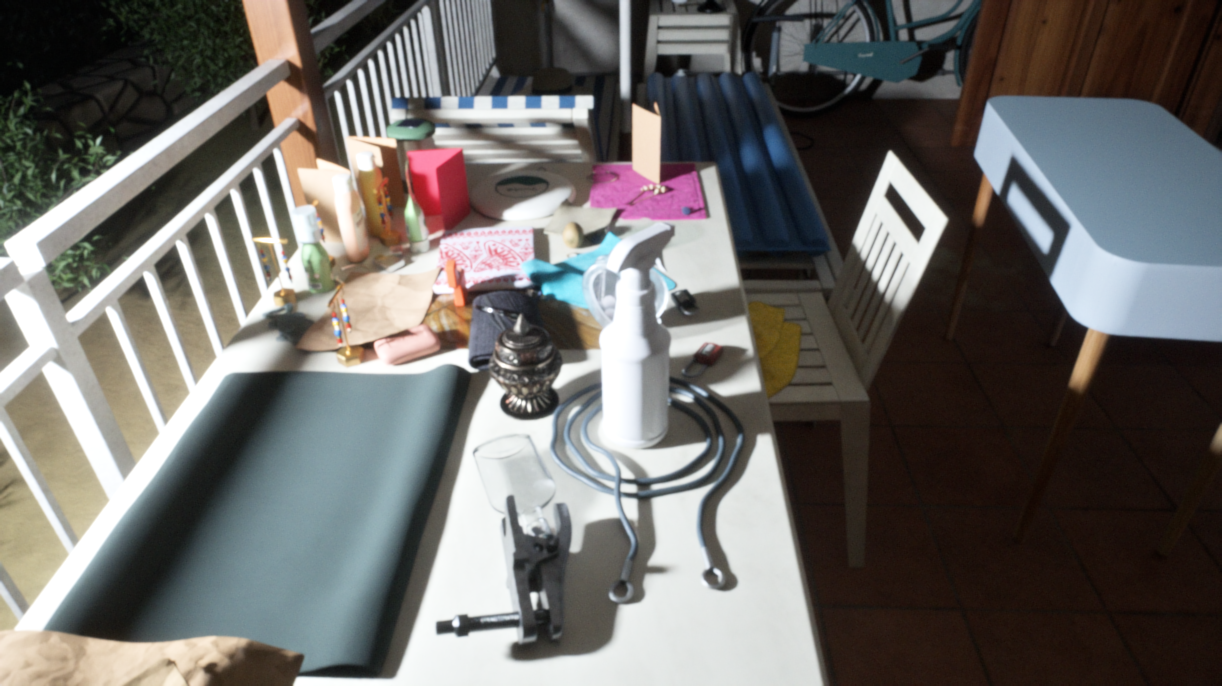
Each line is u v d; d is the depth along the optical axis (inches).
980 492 77.92
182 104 181.25
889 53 159.33
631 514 37.97
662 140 113.44
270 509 38.32
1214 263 54.40
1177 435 84.23
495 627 31.61
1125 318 57.04
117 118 158.96
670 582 34.65
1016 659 62.93
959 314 104.36
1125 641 64.08
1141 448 82.68
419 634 32.72
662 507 38.31
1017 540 72.51
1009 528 74.07
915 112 169.95
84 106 149.79
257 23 69.95
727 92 132.12
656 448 41.78
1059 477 79.42
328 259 54.95
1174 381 91.85
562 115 82.46
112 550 36.25
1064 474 79.75
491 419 43.97
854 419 63.20
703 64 174.96
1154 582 68.77
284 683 27.71
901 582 69.24
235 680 27.03
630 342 38.29
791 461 82.01
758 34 170.97
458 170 62.81
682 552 36.01
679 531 37.04
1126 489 77.90
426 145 67.49
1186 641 63.98
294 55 71.38
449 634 31.19
